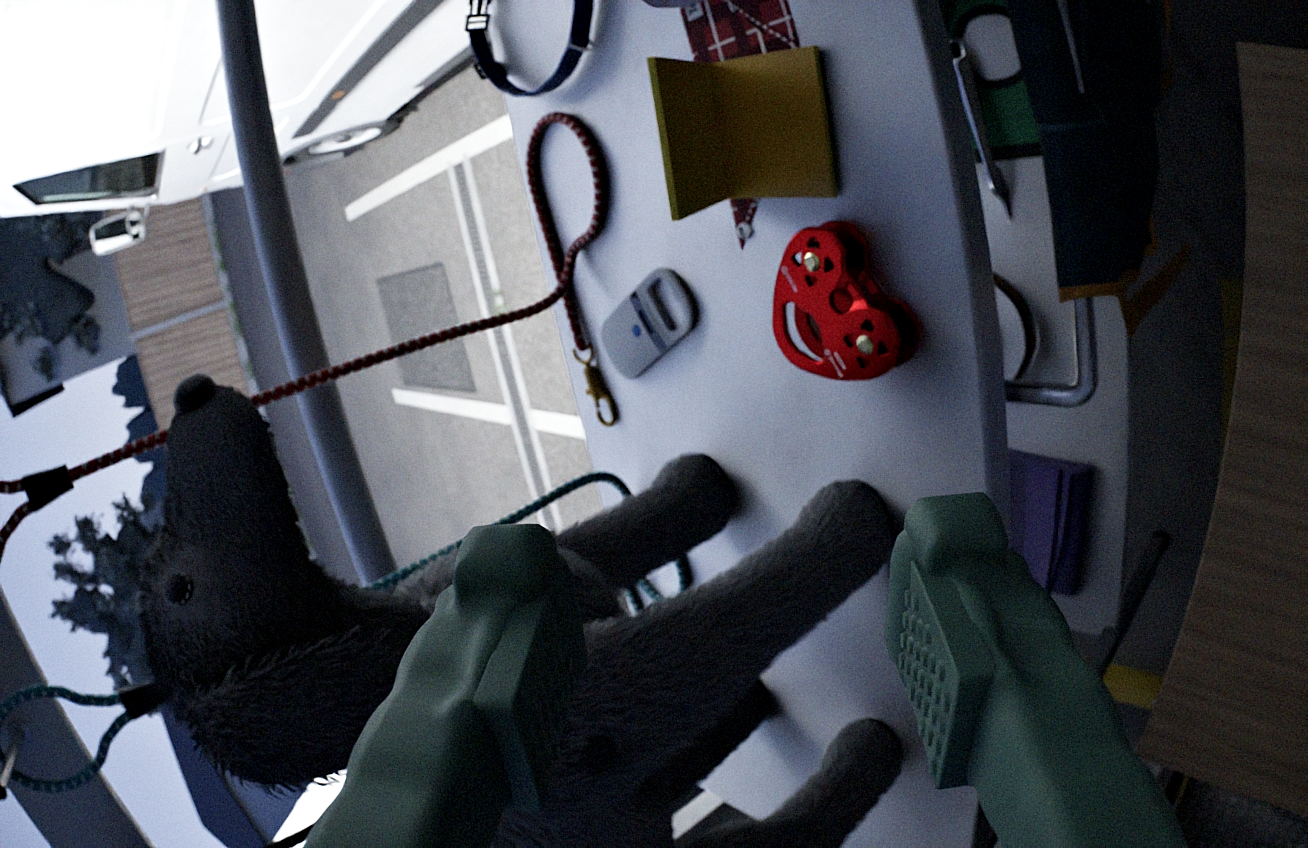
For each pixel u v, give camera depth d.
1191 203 0.837
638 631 0.402
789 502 0.590
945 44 0.377
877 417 0.493
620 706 0.363
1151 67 0.531
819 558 0.469
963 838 0.545
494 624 0.105
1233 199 0.777
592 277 0.690
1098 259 0.383
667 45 0.513
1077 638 1.234
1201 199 0.821
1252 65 0.269
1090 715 0.071
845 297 0.472
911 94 0.385
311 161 3.998
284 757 0.280
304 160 3.953
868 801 0.549
